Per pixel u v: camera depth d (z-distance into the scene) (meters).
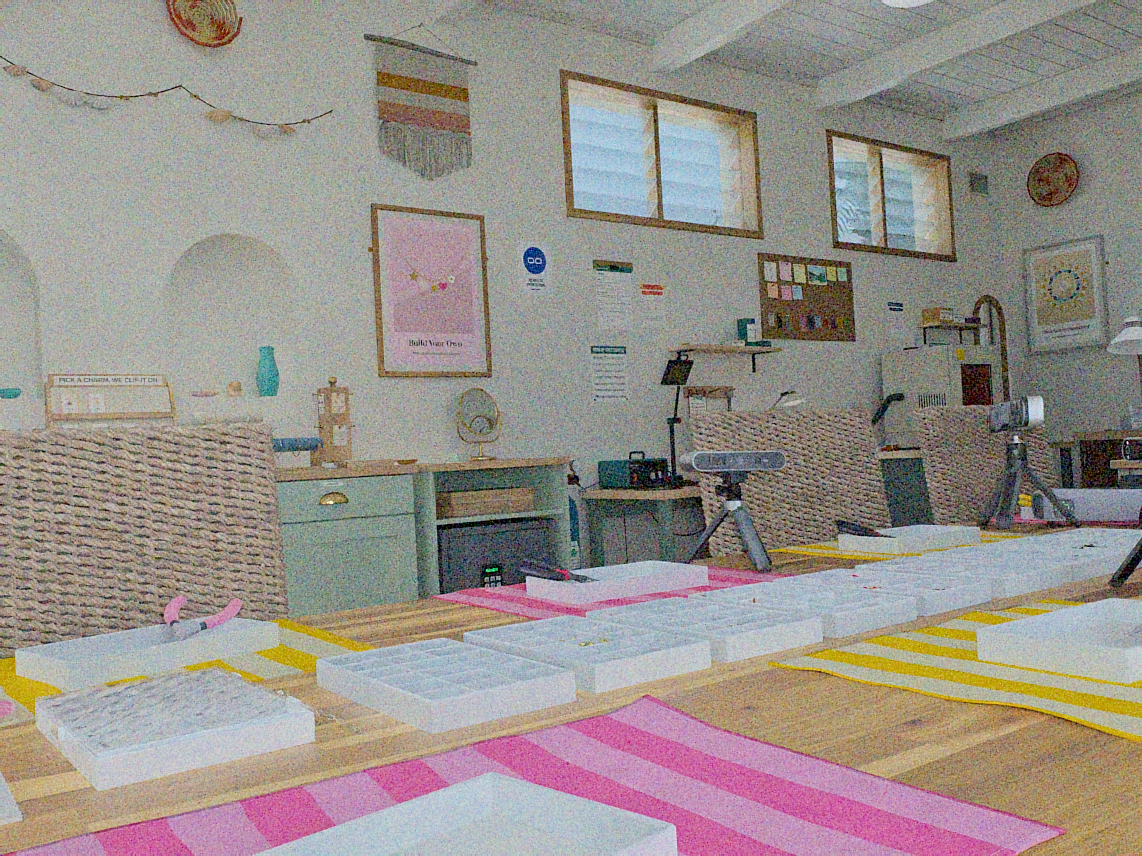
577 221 4.561
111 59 3.423
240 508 1.259
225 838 0.510
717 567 1.515
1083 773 0.545
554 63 4.529
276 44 3.769
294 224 3.775
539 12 4.460
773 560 1.583
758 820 0.498
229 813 0.545
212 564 1.228
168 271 3.499
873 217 6.058
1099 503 1.861
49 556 1.137
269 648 1.035
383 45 4.007
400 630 1.111
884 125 5.937
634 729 0.668
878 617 0.982
